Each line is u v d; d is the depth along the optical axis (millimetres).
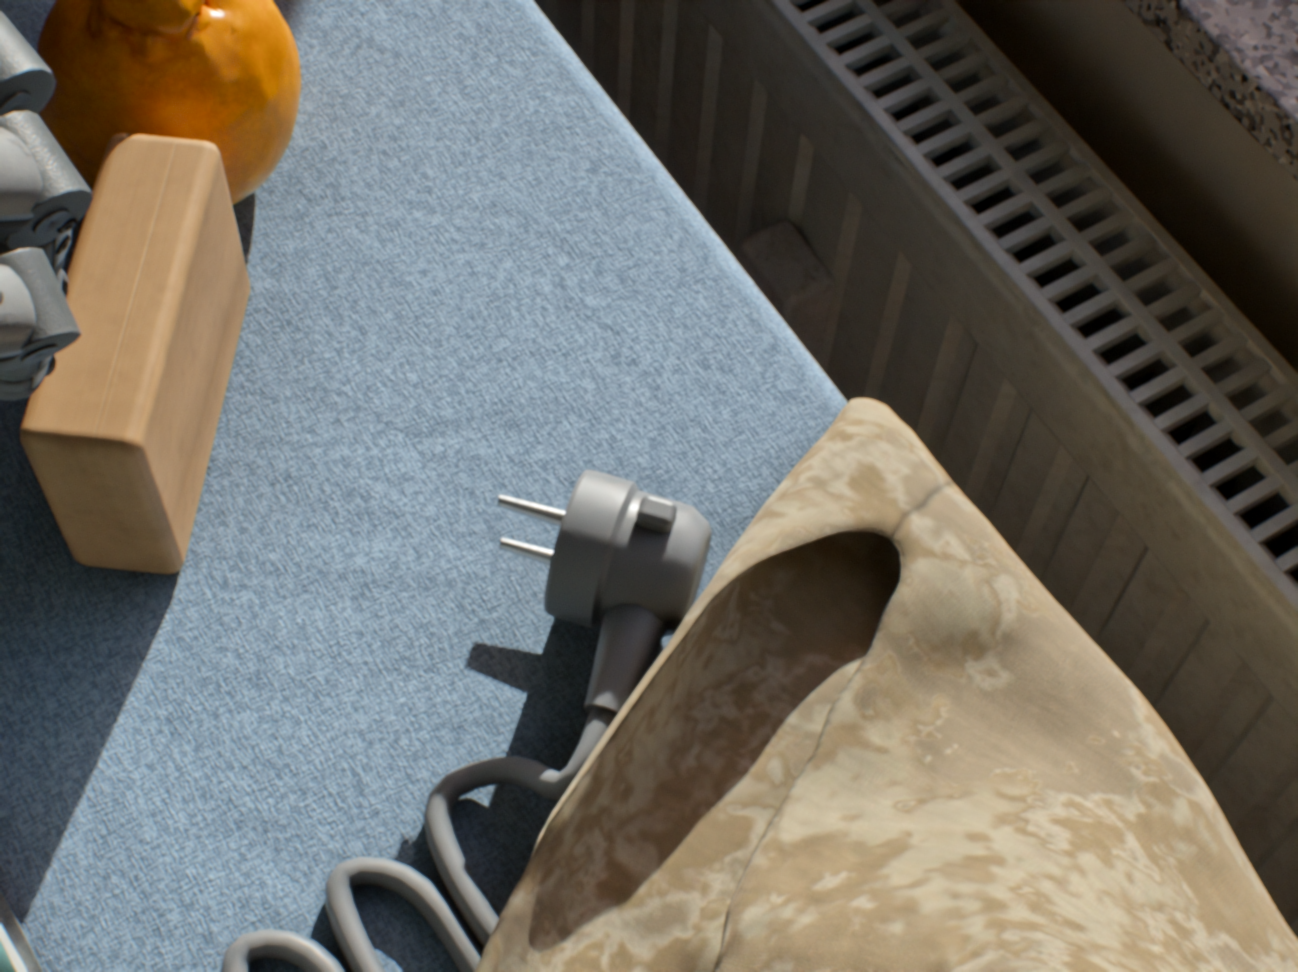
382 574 487
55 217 300
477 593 486
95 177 509
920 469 499
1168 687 720
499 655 477
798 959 399
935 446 809
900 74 741
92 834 451
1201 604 671
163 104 490
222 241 488
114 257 456
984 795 440
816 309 818
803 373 522
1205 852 447
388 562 489
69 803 454
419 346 522
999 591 478
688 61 839
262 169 517
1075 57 782
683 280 536
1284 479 652
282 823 454
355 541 492
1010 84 738
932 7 759
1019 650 472
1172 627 706
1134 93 759
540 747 466
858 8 754
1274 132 636
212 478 499
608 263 538
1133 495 678
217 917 442
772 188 823
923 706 464
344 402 512
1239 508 646
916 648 468
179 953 438
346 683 472
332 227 541
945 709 464
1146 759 459
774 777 459
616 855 445
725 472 506
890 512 482
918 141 807
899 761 453
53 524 491
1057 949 376
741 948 412
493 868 450
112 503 452
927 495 492
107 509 455
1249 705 685
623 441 509
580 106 566
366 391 514
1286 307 737
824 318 828
